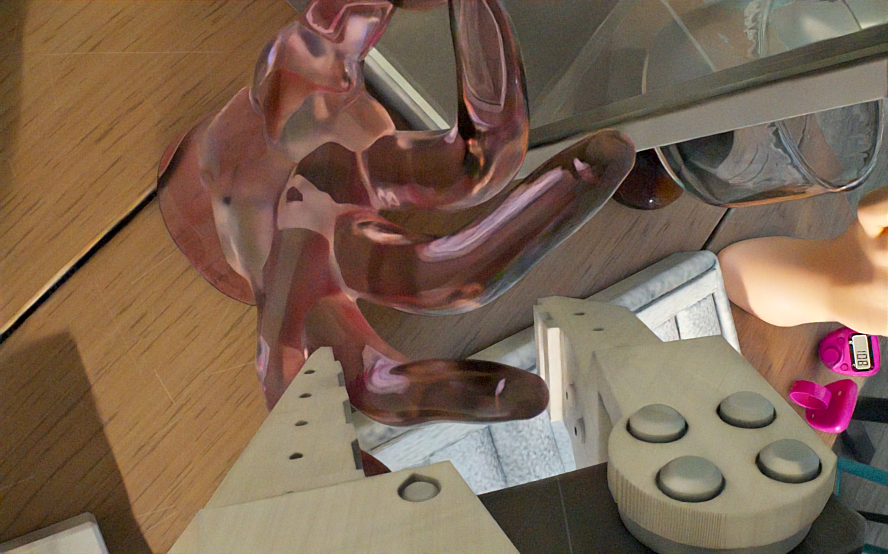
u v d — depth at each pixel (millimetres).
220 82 233
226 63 235
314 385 118
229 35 235
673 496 62
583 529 70
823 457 64
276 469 91
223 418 230
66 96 209
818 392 352
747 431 70
